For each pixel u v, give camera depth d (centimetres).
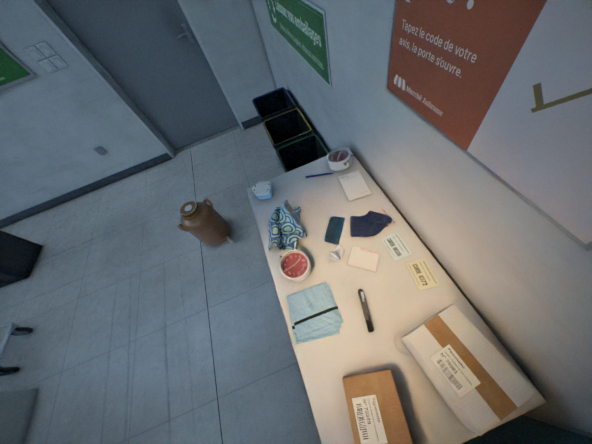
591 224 33.0
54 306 200.8
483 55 37.5
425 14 44.5
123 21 193.2
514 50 33.3
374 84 72.0
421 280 73.1
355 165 104.9
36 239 253.5
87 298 198.6
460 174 53.5
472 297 68.7
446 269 76.1
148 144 262.7
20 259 223.2
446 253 72.3
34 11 164.2
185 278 190.4
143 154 269.5
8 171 234.6
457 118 47.2
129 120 237.6
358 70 77.7
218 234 190.6
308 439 122.7
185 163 275.6
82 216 259.5
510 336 59.8
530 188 39.0
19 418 150.5
